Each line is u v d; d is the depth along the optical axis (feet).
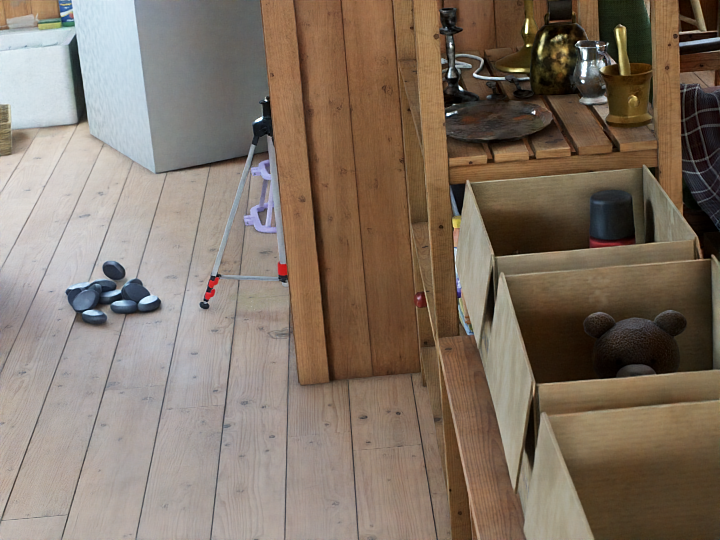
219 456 11.970
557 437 6.283
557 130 9.815
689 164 12.500
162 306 15.068
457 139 9.771
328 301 12.912
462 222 9.266
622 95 9.701
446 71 10.637
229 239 16.797
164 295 15.348
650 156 9.491
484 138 9.751
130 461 11.996
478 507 7.682
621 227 9.040
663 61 9.293
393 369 13.112
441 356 9.470
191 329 14.449
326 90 12.387
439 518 10.792
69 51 21.904
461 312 10.361
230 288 15.383
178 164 19.486
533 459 6.774
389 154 12.560
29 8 23.238
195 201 18.193
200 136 19.518
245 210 17.715
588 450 6.306
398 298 12.926
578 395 6.549
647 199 9.221
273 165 14.407
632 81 9.646
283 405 12.731
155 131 19.257
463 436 8.422
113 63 19.940
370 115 12.460
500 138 9.721
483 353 9.153
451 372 9.221
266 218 16.950
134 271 16.075
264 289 15.278
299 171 12.523
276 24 12.167
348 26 12.243
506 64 11.399
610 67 9.889
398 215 12.714
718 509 6.414
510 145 9.582
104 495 11.506
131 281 15.219
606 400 6.550
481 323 8.156
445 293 9.682
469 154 9.469
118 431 12.516
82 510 11.315
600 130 9.737
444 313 9.721
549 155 9.445
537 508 6.176
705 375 6.540
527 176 9.504
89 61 20.842
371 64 12.339
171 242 16.860
